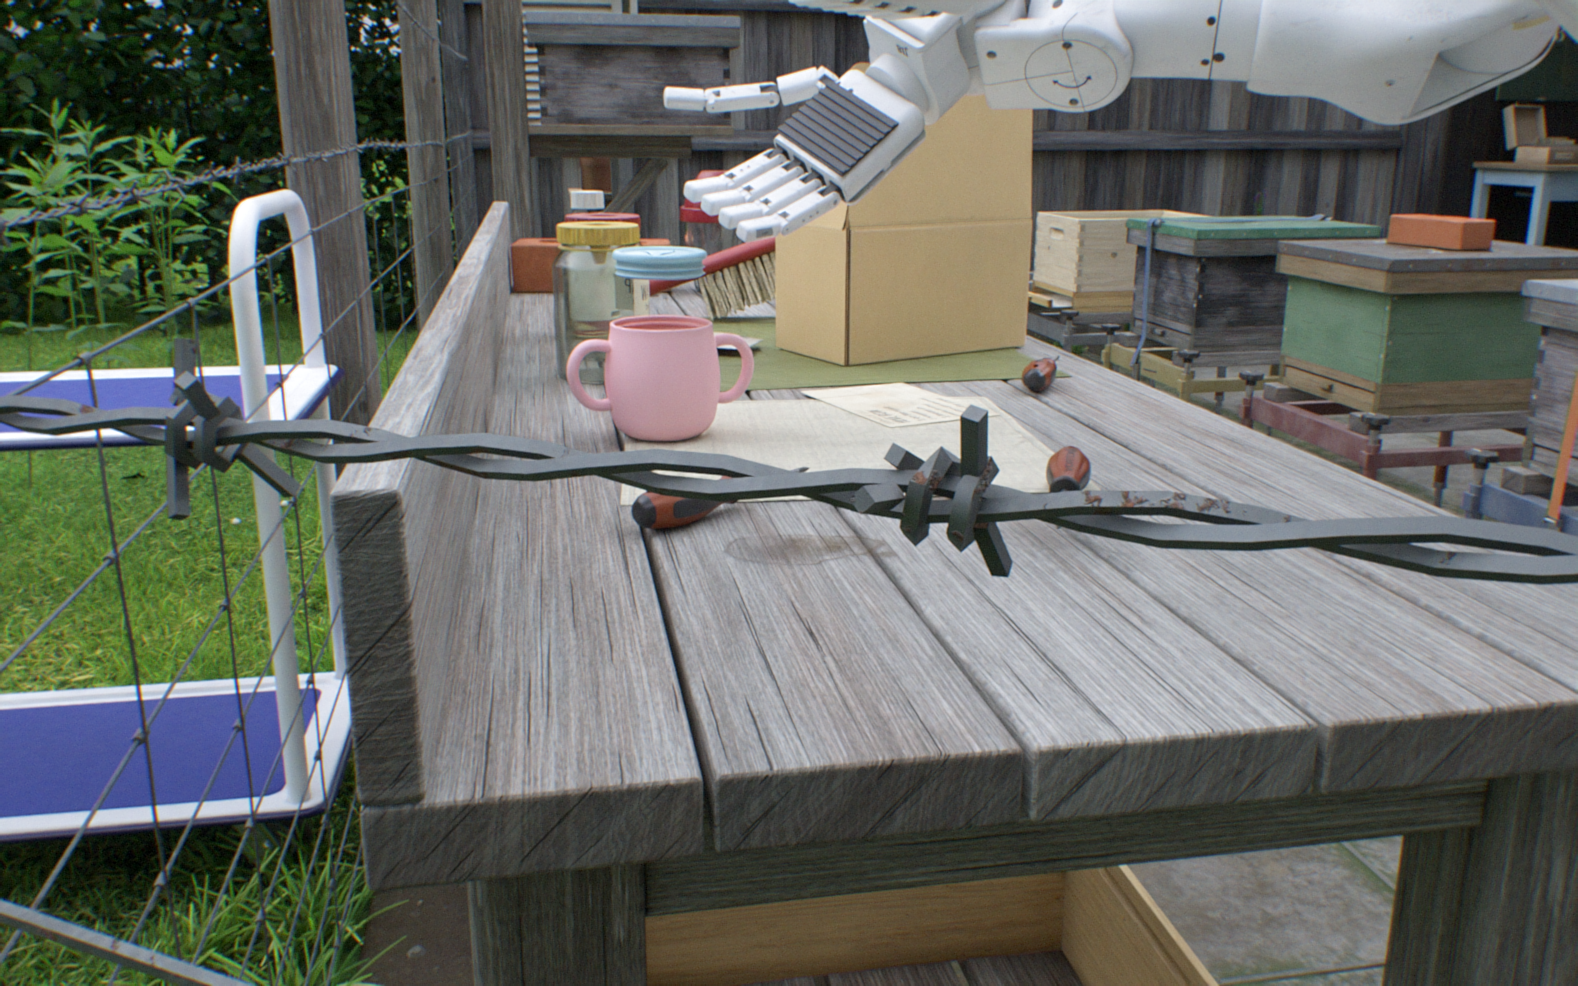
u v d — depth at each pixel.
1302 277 3.199
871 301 1.249
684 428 0.934
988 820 0.490
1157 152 6.304
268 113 6.385
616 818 0.460
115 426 0.179
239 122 6.720
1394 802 0.616
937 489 0.135
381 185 6.895
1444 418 2.966
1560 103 6.416
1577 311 2.320
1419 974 0.684
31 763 1.870
